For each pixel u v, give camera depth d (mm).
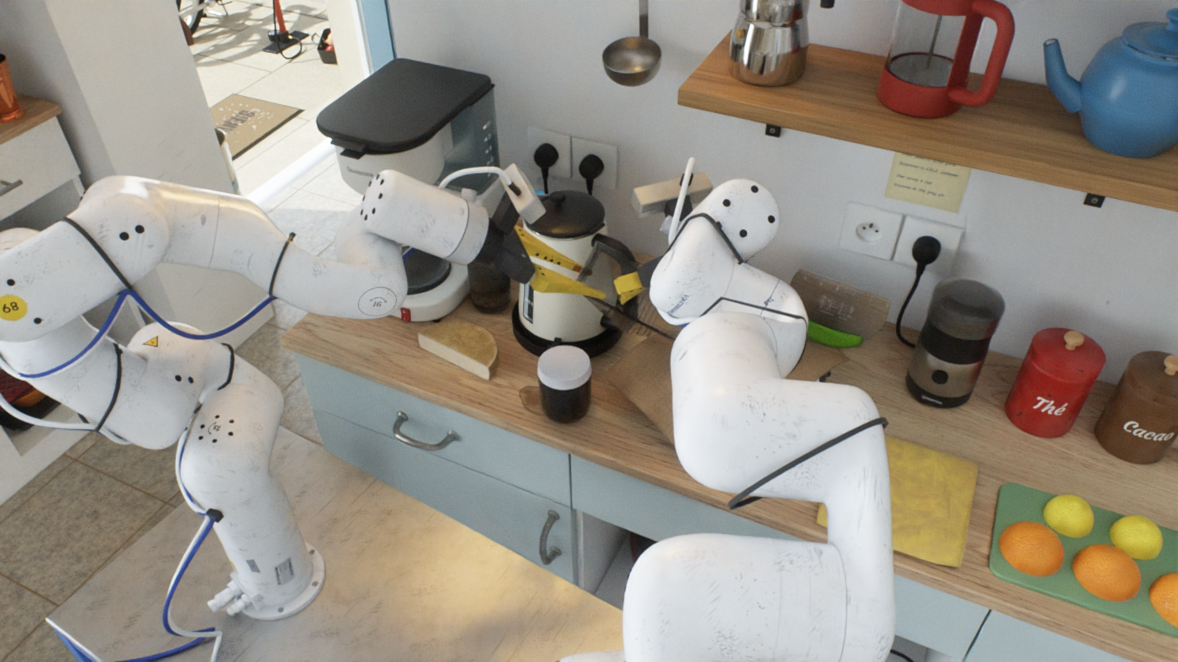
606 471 1278
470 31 1469
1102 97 961
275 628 1204
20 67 2100
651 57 1308
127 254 858
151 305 2527
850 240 1379
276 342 2779
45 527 2266
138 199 863
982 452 1241
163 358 1018
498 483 1427
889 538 578
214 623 1210
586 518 1436
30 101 2092
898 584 1147
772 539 597
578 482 1326
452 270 1492
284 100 3976
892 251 1359
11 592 2127
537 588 1246
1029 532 1092
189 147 2374
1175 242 1176
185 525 1331
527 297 1356
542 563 1436
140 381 979
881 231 1356
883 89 1079
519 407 1314
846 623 554
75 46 2004
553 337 1369
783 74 1116
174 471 2398
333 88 4058
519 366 1379
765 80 1120
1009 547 1097
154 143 2270
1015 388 1262
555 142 1518
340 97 1336
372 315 1018
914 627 1185
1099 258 1234
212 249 949
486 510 1495
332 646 1183
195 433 1053
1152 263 1206
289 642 1188
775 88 1126
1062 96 998
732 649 561
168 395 998
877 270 1403
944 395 1278
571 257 1283
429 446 1376
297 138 3722
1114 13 1048
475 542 1304
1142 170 974
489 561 1279
